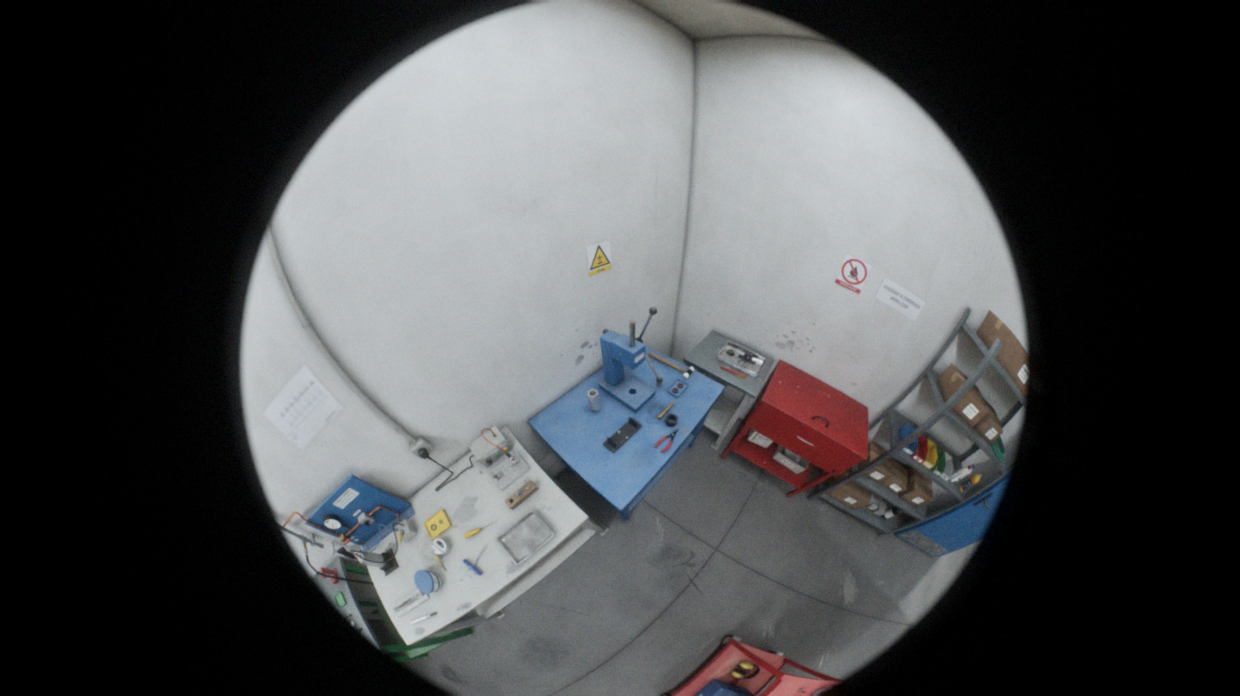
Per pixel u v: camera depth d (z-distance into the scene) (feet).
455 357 2.187
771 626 2.173
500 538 1.958
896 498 2.520
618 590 3.294
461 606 1.167
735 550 3.846
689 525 4.427
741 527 4.256
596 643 2.252
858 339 3.164
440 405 2.232
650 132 2.343
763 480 5.112
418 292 1.551
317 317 0.745
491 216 1.742
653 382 4.290
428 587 1.117
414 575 1.160
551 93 1.178
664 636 2.405
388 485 1.771
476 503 2.273
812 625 1.825
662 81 1.715
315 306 0.698
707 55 1.351
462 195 1.395
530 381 3.320
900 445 2.205
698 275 4.976
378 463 1.619
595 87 1.371
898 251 1.867
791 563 3.314
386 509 1.584
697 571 3.571
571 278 2.989
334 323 0.921
